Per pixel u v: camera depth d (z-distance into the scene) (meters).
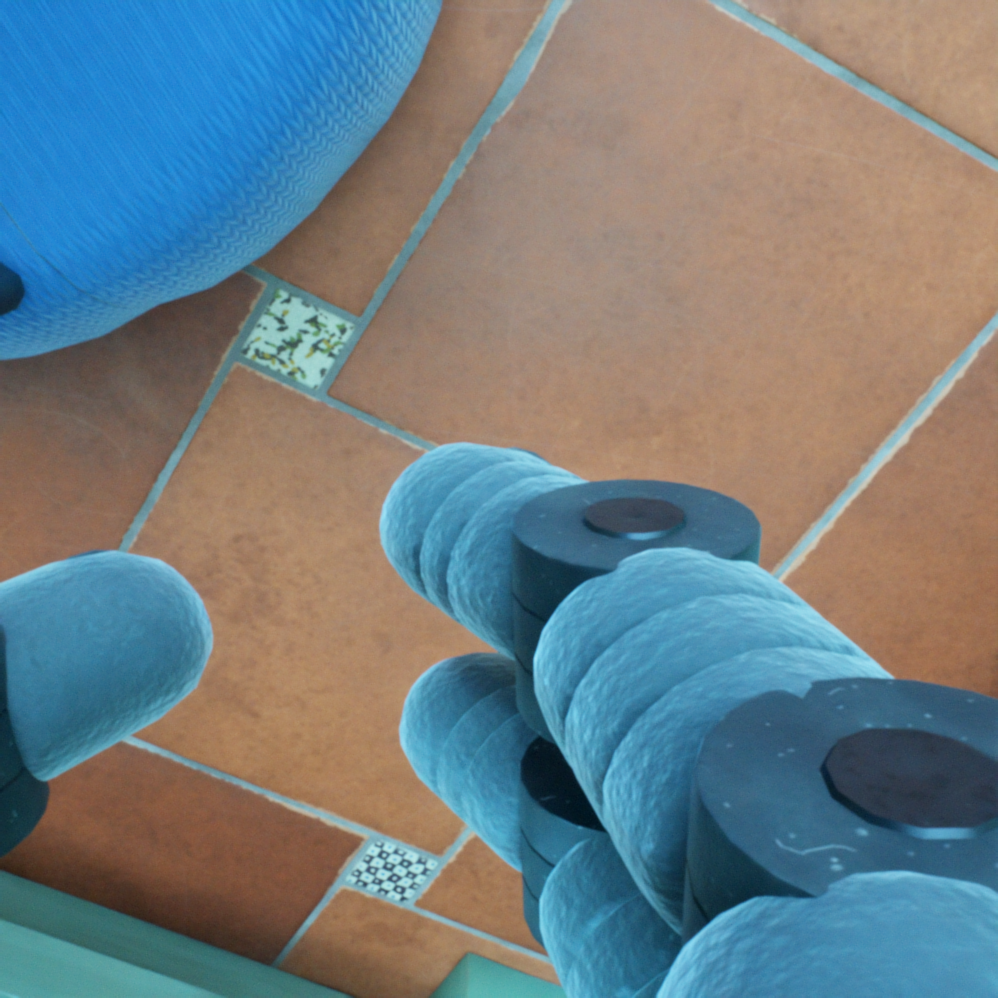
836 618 0.735
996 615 0.734
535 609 0.094
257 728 0.773
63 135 0.435
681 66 0.589
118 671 0.116
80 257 0.462
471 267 0.635
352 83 0.460
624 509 0.097
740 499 0.698
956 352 0.656
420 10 0.477
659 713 0.072
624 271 0.636
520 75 0.593
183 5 0.416
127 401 0.670
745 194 0.618
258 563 0.717
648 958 0.088
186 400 0.669
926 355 0.657
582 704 0.080
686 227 0.625
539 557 0.091
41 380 0.664
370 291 0.642
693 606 0.079
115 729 0.119
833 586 0.724
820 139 0.605
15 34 0.420
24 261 0.458
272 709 0.766
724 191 0.617
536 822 0.106
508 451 0.117
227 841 0.817
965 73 0.591
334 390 0.667
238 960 0.858
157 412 0.673
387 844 0.818
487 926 0.853
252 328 0.652
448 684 0.127
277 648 0.745
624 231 0.626
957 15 0.578
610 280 0.638
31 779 0.113
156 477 0.692
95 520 0.704
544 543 0.092
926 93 0.595
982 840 0.055
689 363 0.659
